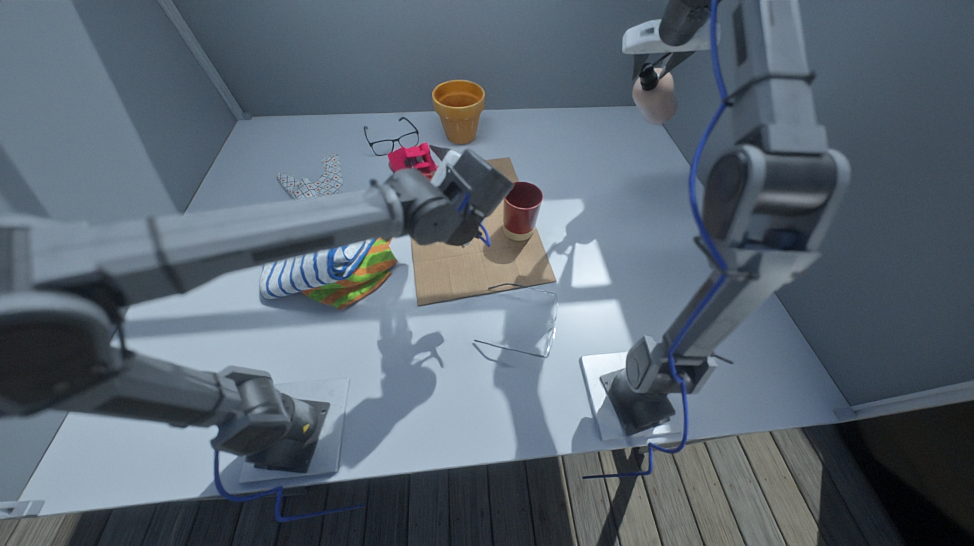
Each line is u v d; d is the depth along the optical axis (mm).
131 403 267
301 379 573
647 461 1258
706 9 403
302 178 813
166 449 509
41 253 188
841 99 559
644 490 1205
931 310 467
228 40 839
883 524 1170
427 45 895
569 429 542
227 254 235
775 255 285
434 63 934
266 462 434
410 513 1148
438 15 841
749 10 300
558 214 814
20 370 184
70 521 1108
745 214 280
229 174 859
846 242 566
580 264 730
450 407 555
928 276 468
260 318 635
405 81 967
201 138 849
